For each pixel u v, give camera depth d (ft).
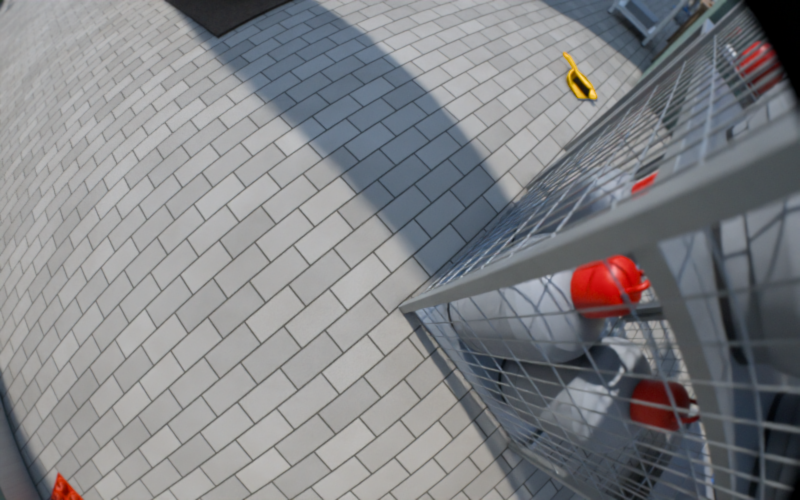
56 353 3.143
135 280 3.263
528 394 2.264
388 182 3.378
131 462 2.946
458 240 3.272
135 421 3.024
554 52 3.794
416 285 3.208
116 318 3.201
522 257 0.931
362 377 3.084
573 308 1.467
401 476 2.920
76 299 3.244
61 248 3.354
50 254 3.348
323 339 3.144
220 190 3.398
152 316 3.200
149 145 3.534
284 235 3.304
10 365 3.114
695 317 0.443
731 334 0.407
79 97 3.789
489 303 2.009
